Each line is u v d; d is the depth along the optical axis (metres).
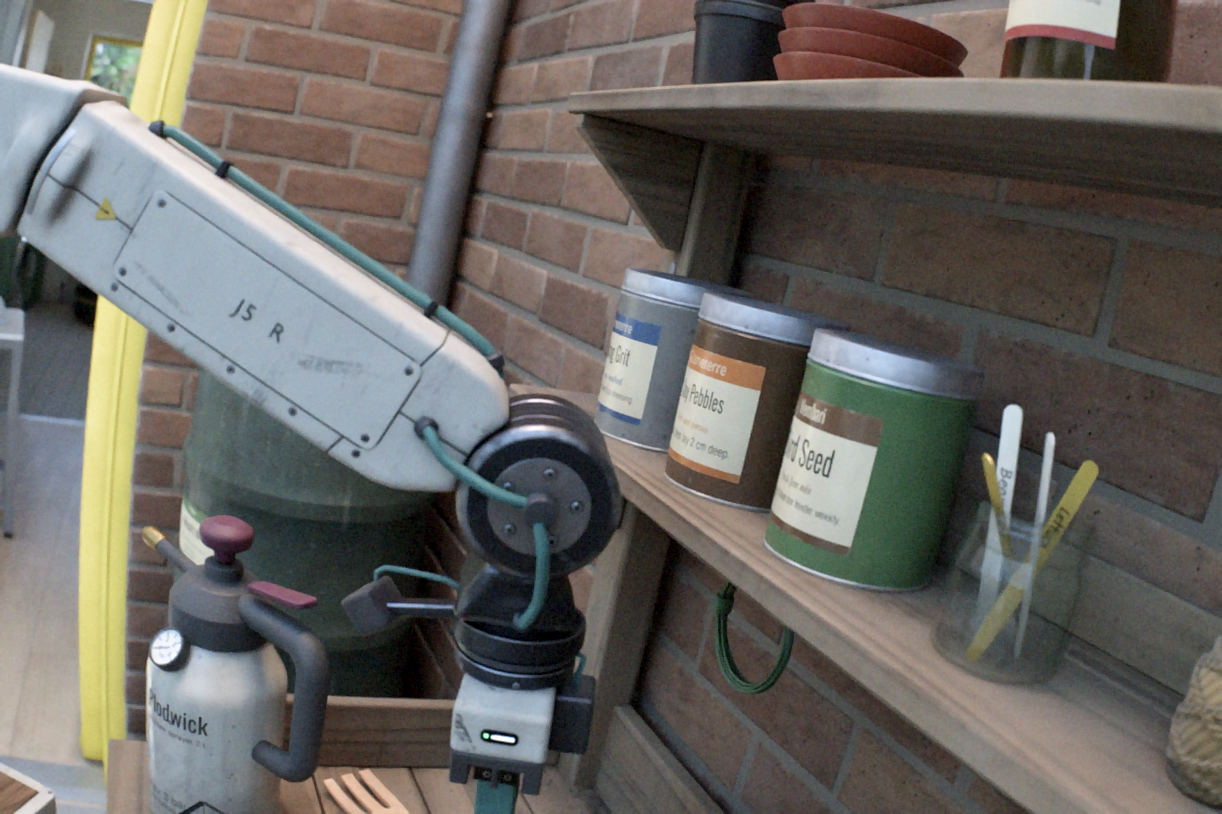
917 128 0.500
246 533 0.726
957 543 0.593
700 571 0.919
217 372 0.449
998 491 0.422
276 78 1.576
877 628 0.467
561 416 0.489
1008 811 0.552
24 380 4.855
